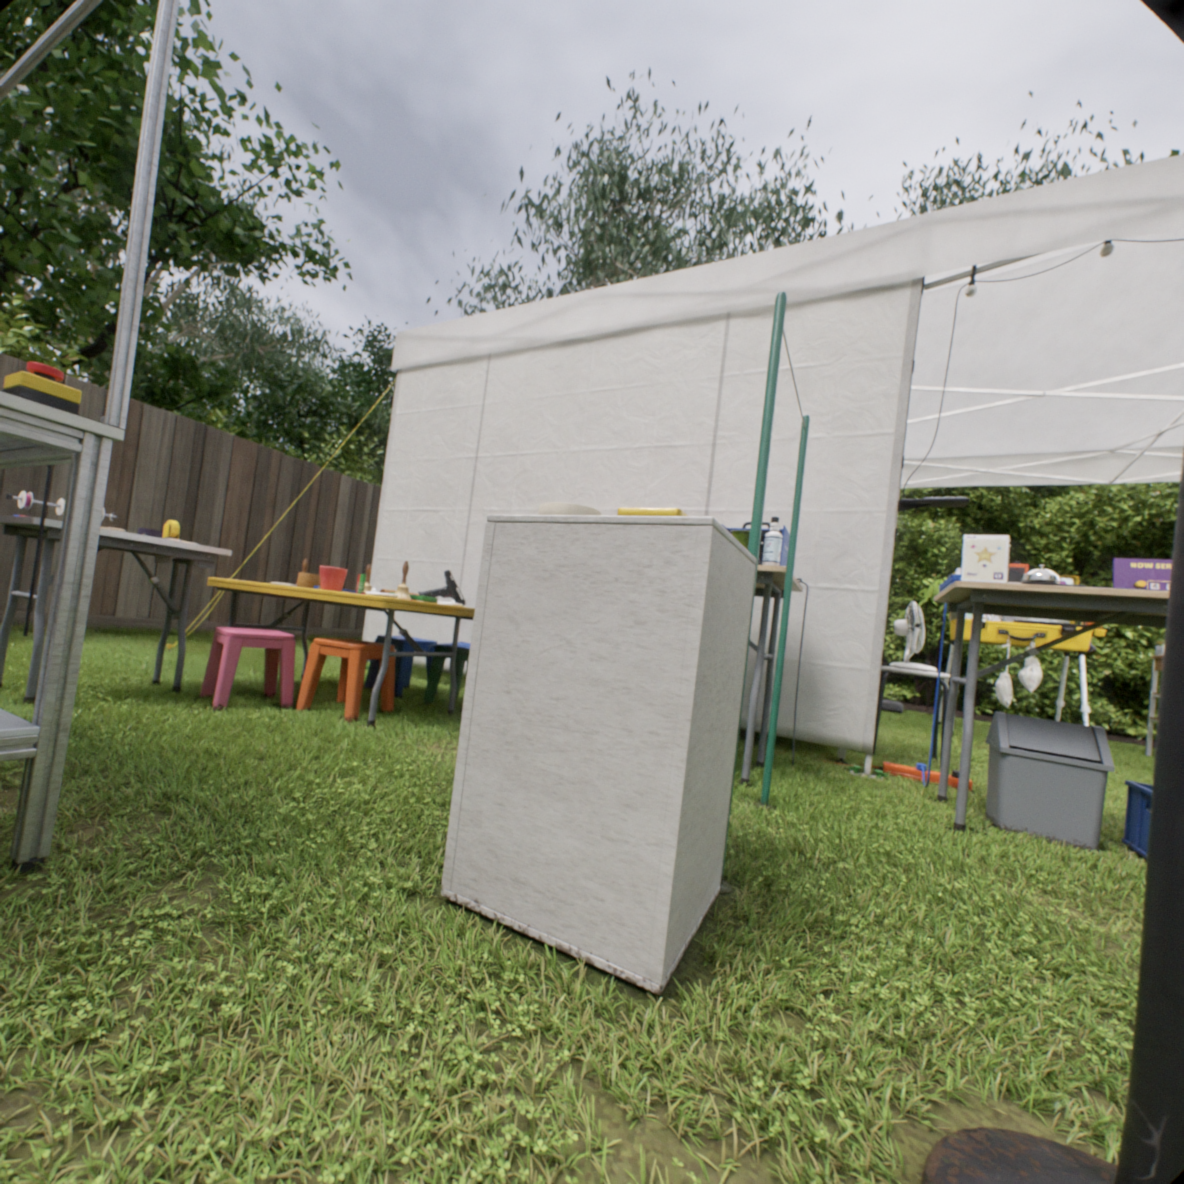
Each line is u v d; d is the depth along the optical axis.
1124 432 4.038
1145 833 1.553
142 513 3.926
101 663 2.625
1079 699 5.293
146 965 0.661
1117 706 5.448
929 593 5.669
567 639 0.801
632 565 0.762
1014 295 3.428
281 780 1.341
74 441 0.832
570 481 2.908
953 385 4.006
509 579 0.860
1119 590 1.393
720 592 0.786
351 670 2.067
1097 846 1.535
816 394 2.353
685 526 0.730
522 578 0.848
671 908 0.708
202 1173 0.431
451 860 0.868
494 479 3.154
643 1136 0.514
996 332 3.625
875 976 0.798
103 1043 0.535
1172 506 5.012
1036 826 1.591
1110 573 5.583
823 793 1.779
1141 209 1.895
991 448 4.473
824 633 2.260
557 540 0.823
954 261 2.133
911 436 4.546
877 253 2.269
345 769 1.486
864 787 1.974
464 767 0.870
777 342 1.064
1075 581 3.900
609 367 2.853
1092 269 3.245
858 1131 0.538
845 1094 0.588
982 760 2.761
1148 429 3.969
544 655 0.818
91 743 1.460
